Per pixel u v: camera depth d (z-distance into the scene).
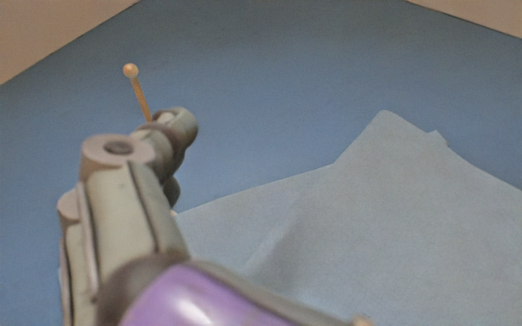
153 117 0.106
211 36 0.547
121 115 0.445
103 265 0.053
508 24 0.528
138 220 0.058
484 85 0.465
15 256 0.332
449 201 0.357
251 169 0.389
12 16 0.464
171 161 0.089
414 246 0.328
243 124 0.431
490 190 0.363
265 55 0.514
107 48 0.535
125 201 0.063
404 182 0.366
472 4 0.541
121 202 0.062
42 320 0.295
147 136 0.084
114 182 0.066
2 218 0.358
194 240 0.337
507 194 0.360
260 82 0.478
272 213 0.353
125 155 0.073
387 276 0.312
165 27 0.565
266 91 0.467
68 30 0.538
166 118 0.102
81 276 0.074
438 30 0.544
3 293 0.310
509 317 0.287
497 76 0.476
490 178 0.372
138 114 0.446
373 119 0.412
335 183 0.352
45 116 0.448
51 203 0.368
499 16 0.529
